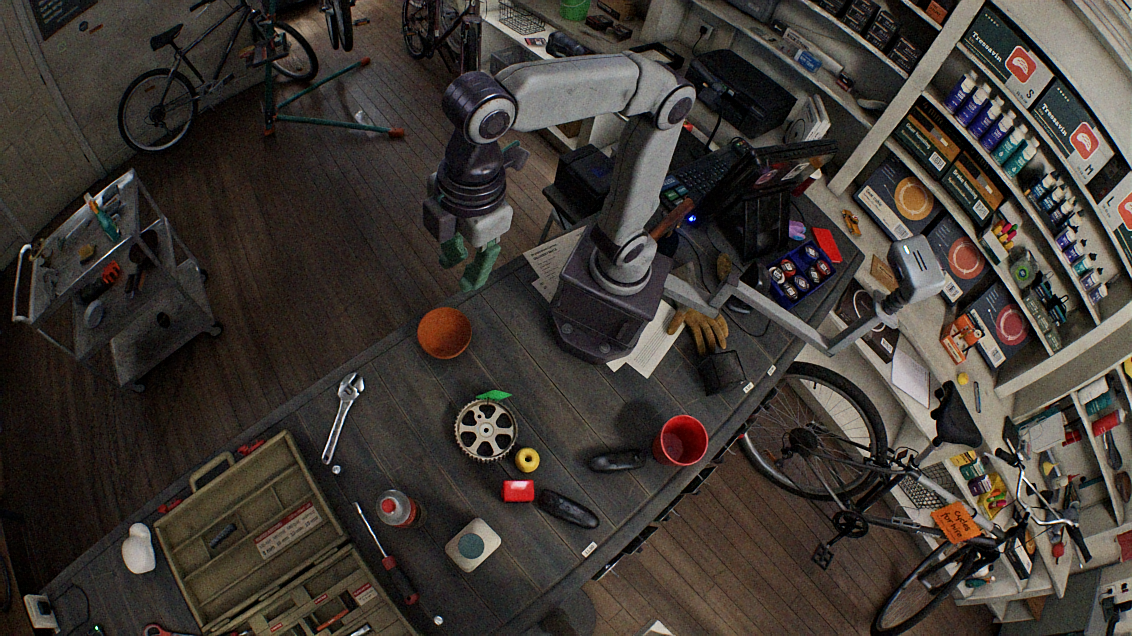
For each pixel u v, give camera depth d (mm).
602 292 837
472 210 377
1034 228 1091
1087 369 908
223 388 1557
